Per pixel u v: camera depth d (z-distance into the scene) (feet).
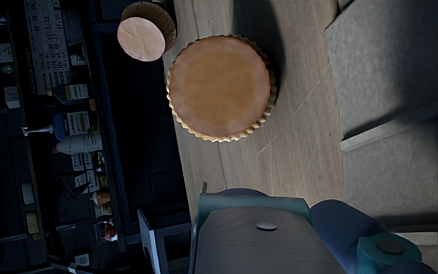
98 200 6.761
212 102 0.738
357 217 0.328
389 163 0.449
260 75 0.729
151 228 5.171
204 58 0.730
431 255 0.366
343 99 0.550
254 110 0.736
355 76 0.520
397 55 0.444
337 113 0.632
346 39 0.532
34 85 8.559
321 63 0.652
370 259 0.290
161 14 1.485
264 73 0.729
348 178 0.526
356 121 0.517
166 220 8.845
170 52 1.737
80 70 8.822
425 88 0.403
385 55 0.463
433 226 0.364
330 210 0.339
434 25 0.393
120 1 7.158
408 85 0.428
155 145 9.179
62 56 8.779
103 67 6.933
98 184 7.756
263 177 0.962
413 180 0.410
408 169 0.419
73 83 7.606
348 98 0.538
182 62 0.732
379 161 0.466
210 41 0.727
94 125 7.238
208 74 0.732
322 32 0.636
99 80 6.891
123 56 8.958
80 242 8.527
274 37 0.794
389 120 0.442
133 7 1.487
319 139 0.695
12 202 8.247
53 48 8.744
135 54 1.551
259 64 0.728
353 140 0.505
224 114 0.739
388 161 0.451
